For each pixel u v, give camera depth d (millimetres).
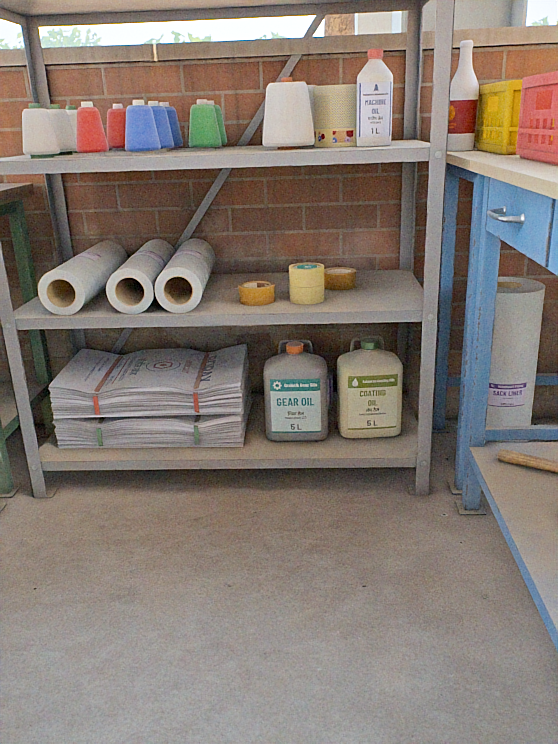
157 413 1954
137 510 1890
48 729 1218
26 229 2144
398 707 1235
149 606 1514
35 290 2204
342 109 1722
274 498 1924
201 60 2005
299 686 1287
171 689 1292
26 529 1822
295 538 1737
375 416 1968
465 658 1339
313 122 1852
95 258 1945
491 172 1379
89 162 1633
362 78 1645
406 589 1537
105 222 2189
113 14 1956
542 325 2246
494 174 1357
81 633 1442
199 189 2138
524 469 1635
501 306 1830
